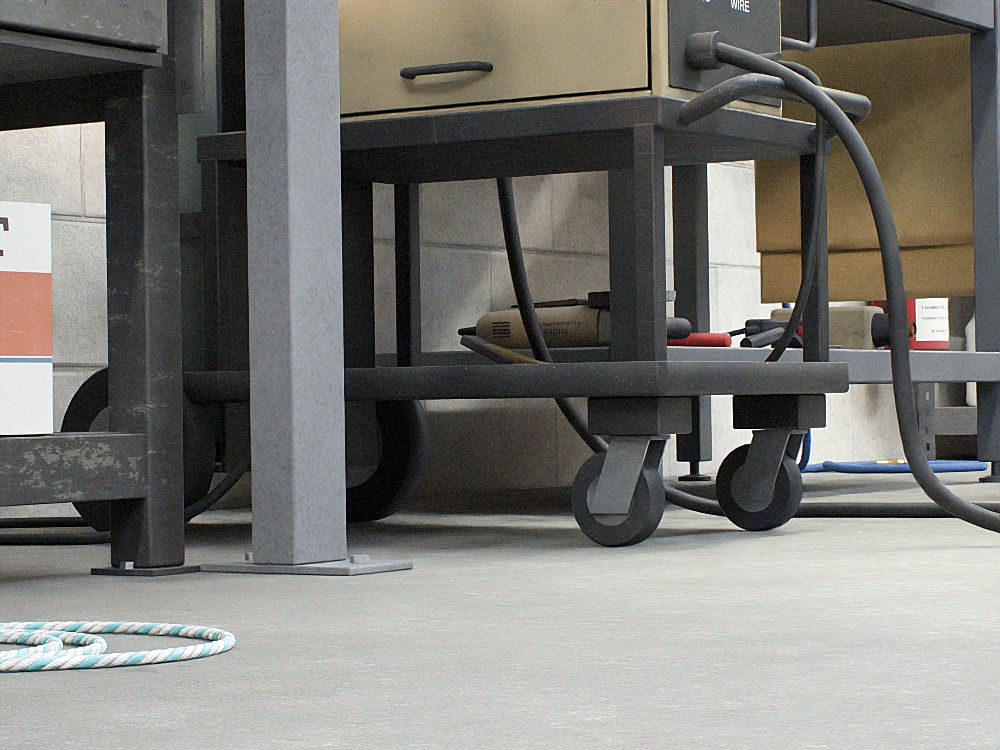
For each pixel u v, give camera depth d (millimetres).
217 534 3057
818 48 4721
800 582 2130
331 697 1355
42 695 1386
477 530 3056
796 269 4759
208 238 2918
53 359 3460
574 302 3603
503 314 3668
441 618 1834
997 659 1494
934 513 3184
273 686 1412
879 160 4658
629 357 3351
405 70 2809
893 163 4643
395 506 3284
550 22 2743
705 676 1428
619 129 2635
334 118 2386
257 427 2346
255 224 2348
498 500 3948
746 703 1300
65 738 1205
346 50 2887
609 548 2650
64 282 3481
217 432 3078
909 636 1643
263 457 2343
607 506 2663
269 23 2339
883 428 5698
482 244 4350
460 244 4294
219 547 2781
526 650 1591
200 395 2901
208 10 3083
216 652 1591
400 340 3239
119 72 2363
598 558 2489
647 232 2613
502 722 1239
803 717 1240
